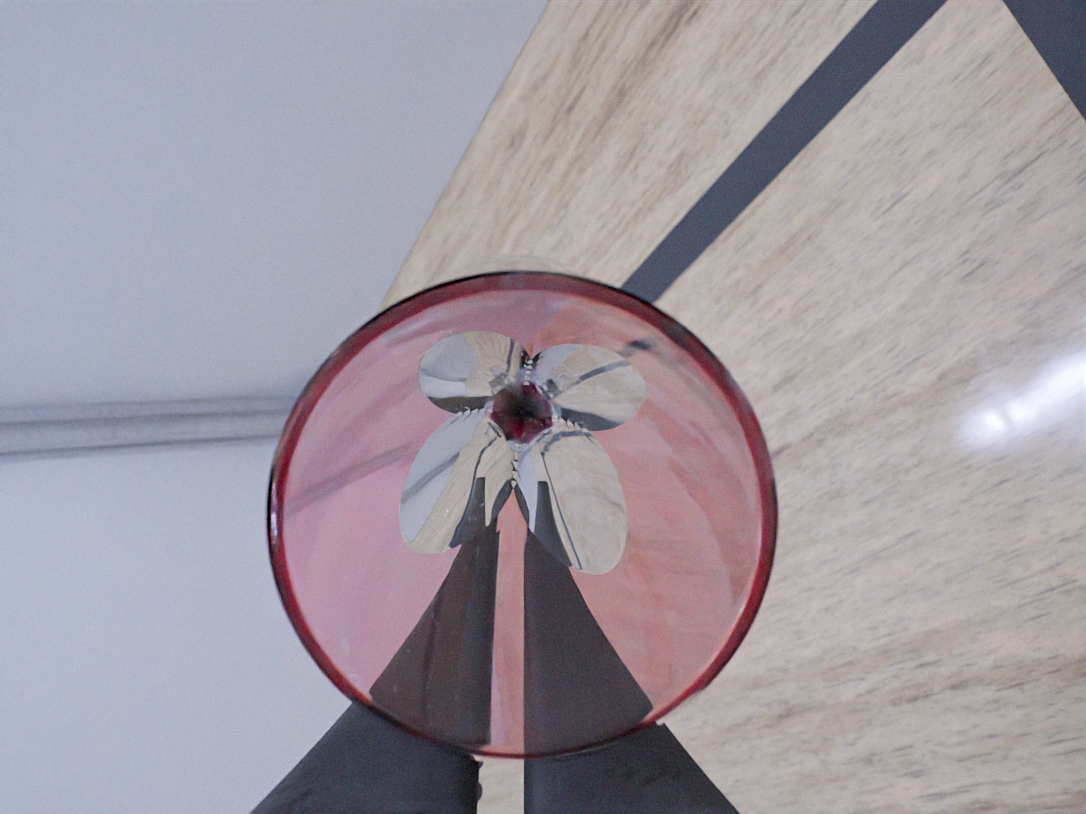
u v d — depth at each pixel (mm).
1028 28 328
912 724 384
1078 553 322
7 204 619
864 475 400
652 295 520
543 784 136
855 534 405
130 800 777
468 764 138
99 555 862
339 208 728
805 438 428
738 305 461
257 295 804
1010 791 348
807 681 434
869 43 387
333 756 137
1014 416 340
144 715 814
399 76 619
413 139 680
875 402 393
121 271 719
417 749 139
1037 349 331
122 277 726
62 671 801
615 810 132
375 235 775
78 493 881
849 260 401
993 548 349
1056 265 324
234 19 539
